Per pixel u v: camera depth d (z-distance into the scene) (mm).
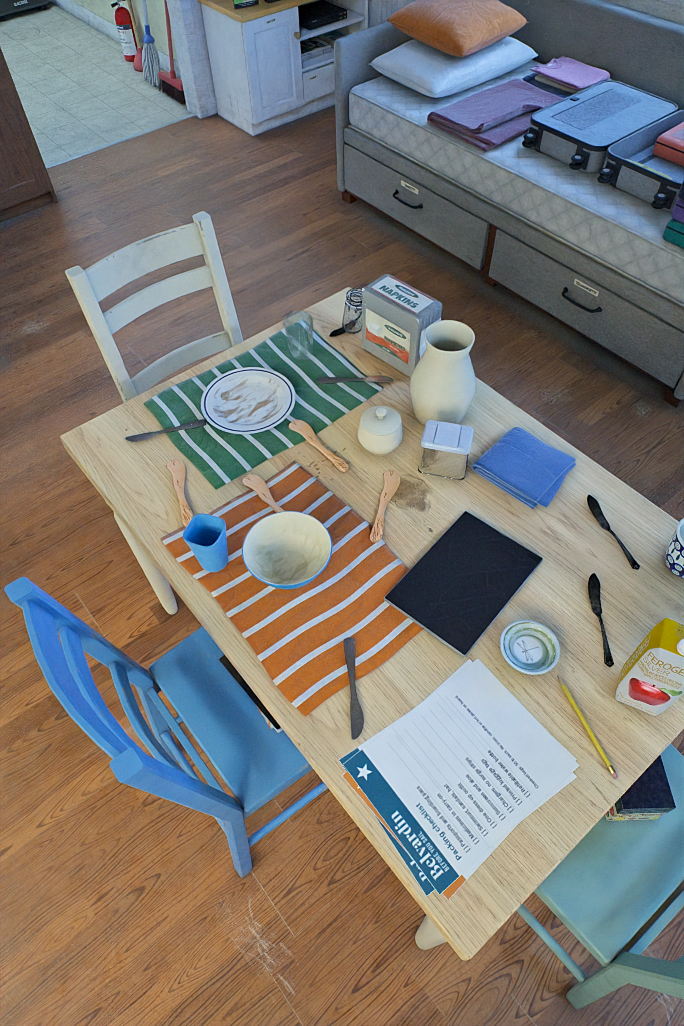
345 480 1318
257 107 3670
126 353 2712
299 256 3090
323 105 3967
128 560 2122
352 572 1190
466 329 1279
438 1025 1416
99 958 1498
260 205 3358
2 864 1614
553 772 982
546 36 2974
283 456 1358
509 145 2580
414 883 902
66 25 4866
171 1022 1428
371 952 1494
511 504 1275
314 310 1636
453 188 2736
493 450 1324
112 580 2080
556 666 1081
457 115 2641
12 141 3095
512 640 1099
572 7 2825
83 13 4849
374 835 938
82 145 3772
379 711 1043
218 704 1369
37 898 1570
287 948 1502
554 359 2639
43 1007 1448
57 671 951
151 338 2764
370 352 1535
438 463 1290
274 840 1634
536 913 1532
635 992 1442
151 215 3323
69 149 3747
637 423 2428
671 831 1212
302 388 1472
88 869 1604
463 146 2601
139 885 1582
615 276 2362
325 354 1534
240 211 3329
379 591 1166
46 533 2191
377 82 2941
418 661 1090
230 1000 1448
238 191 3442
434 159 2748
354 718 1032
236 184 3484
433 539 1231
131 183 3512
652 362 2428
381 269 3017
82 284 1487
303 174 3531
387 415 1308
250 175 3536
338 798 985
